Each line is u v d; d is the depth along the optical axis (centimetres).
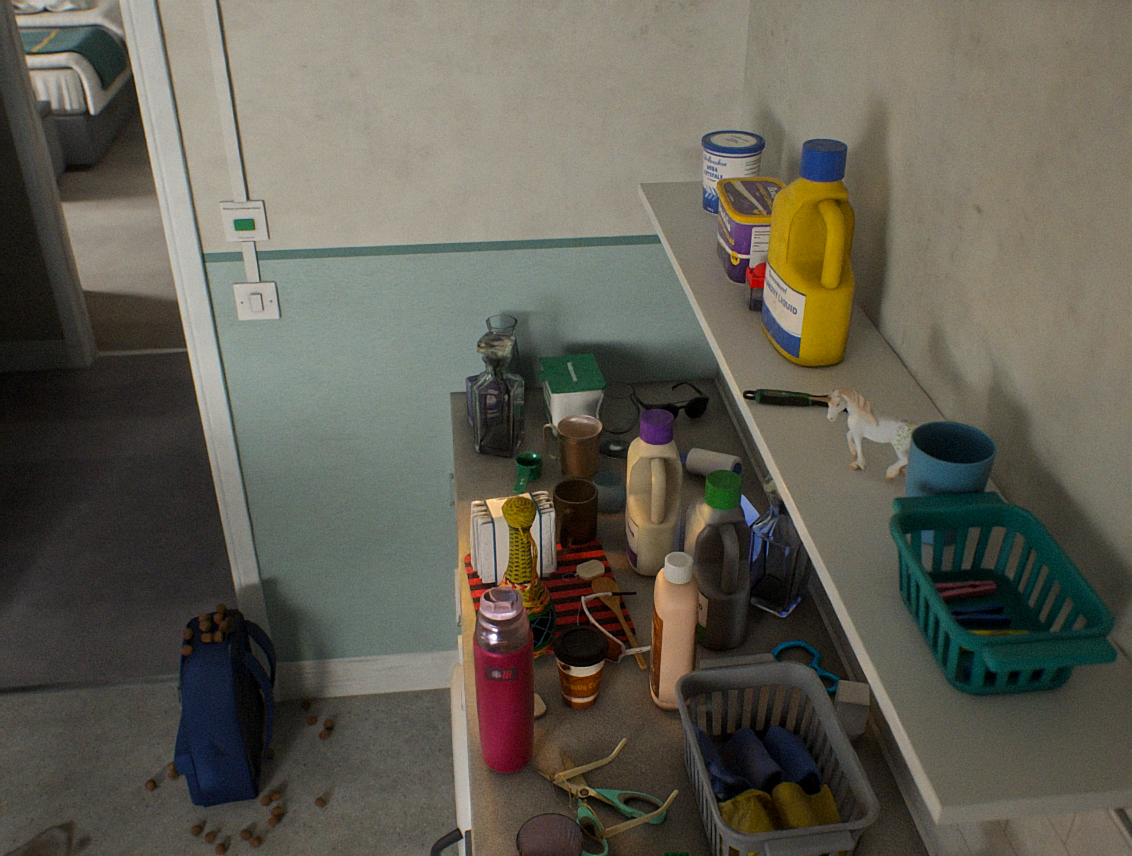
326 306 246.8
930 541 121.9
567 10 220.3
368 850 262.4
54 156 623.4
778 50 206.6
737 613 184.5
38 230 427.5
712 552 184.4
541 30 221.7
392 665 300.7
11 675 310.3
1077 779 95.3
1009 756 97.4
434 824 268.6
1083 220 110.9
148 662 314.7
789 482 132.6
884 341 163.0
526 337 256.2
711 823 152.2
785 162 206.4
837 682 180.7
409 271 244.7
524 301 251.5
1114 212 105.7
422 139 230.2
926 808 156.2
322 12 215.5
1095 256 109.3
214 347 247.1
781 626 193.5
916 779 97.6
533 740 166.9
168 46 215.6
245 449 263.1
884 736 170.6
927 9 143.2
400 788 277.7
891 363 157.4
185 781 279.4
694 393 260.9
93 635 324.0
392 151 230.8
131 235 577.2
